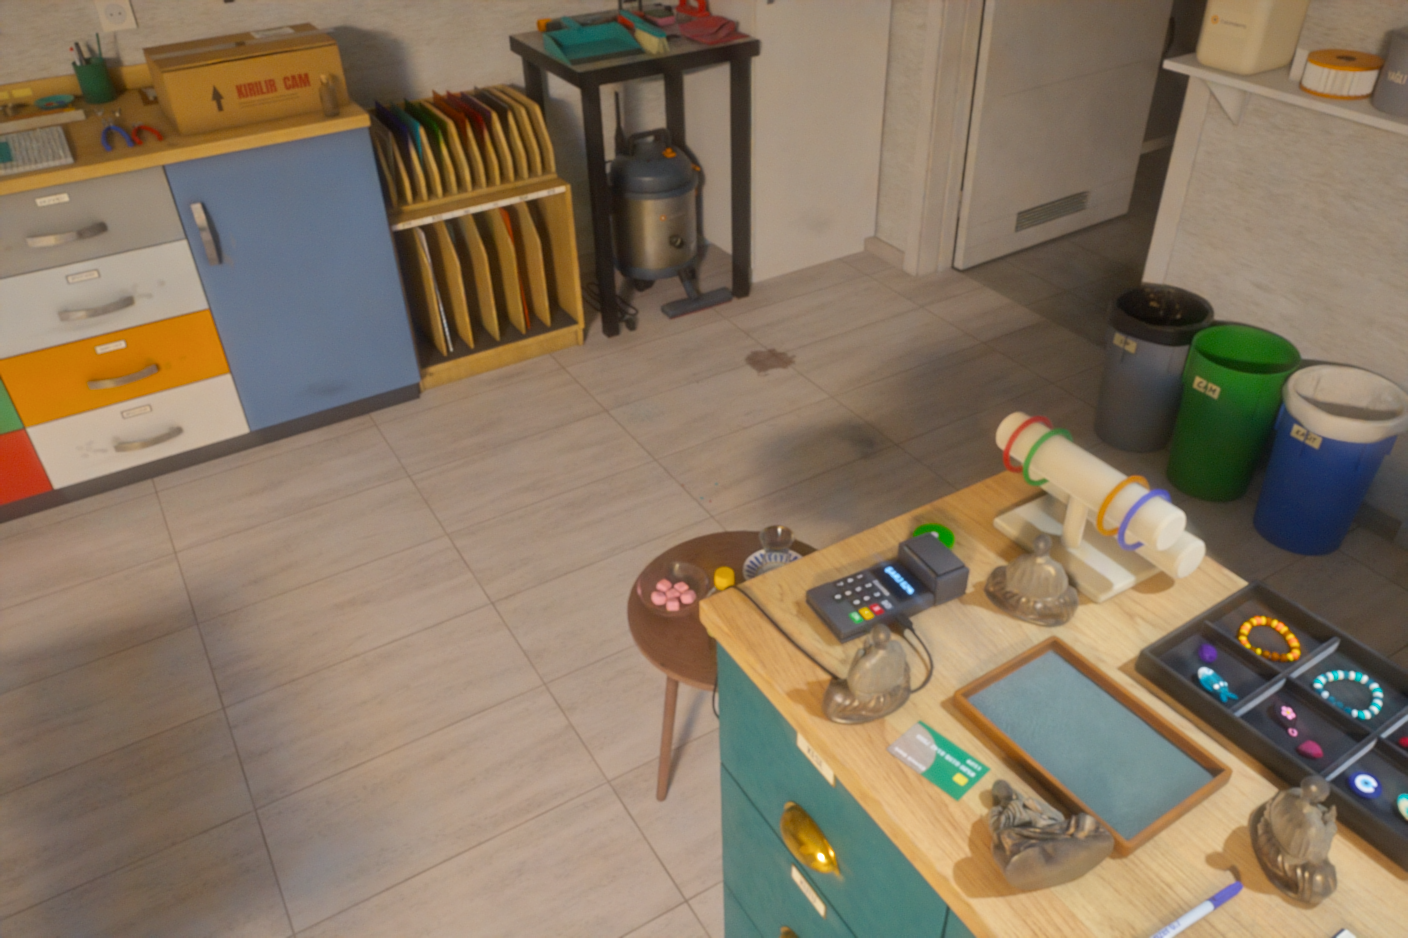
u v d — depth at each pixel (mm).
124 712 2306
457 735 2234
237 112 2662
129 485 2985
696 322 3691
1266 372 2763
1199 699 1063
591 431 3154
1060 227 4162
